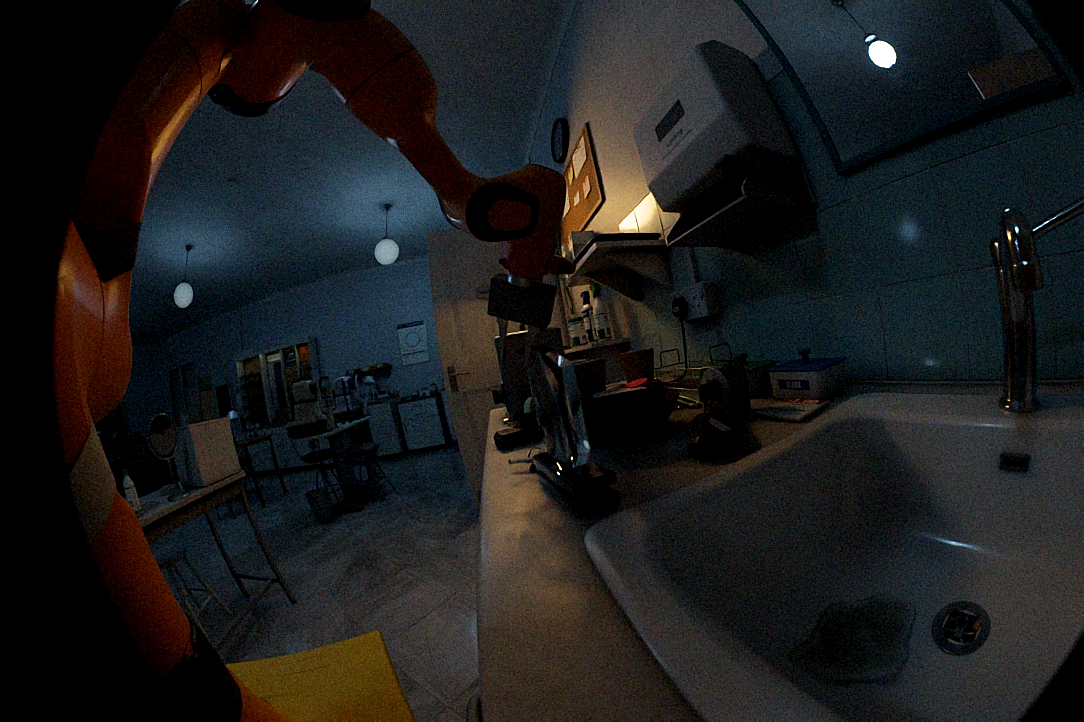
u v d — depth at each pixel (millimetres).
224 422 713
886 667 83
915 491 204
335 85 171
